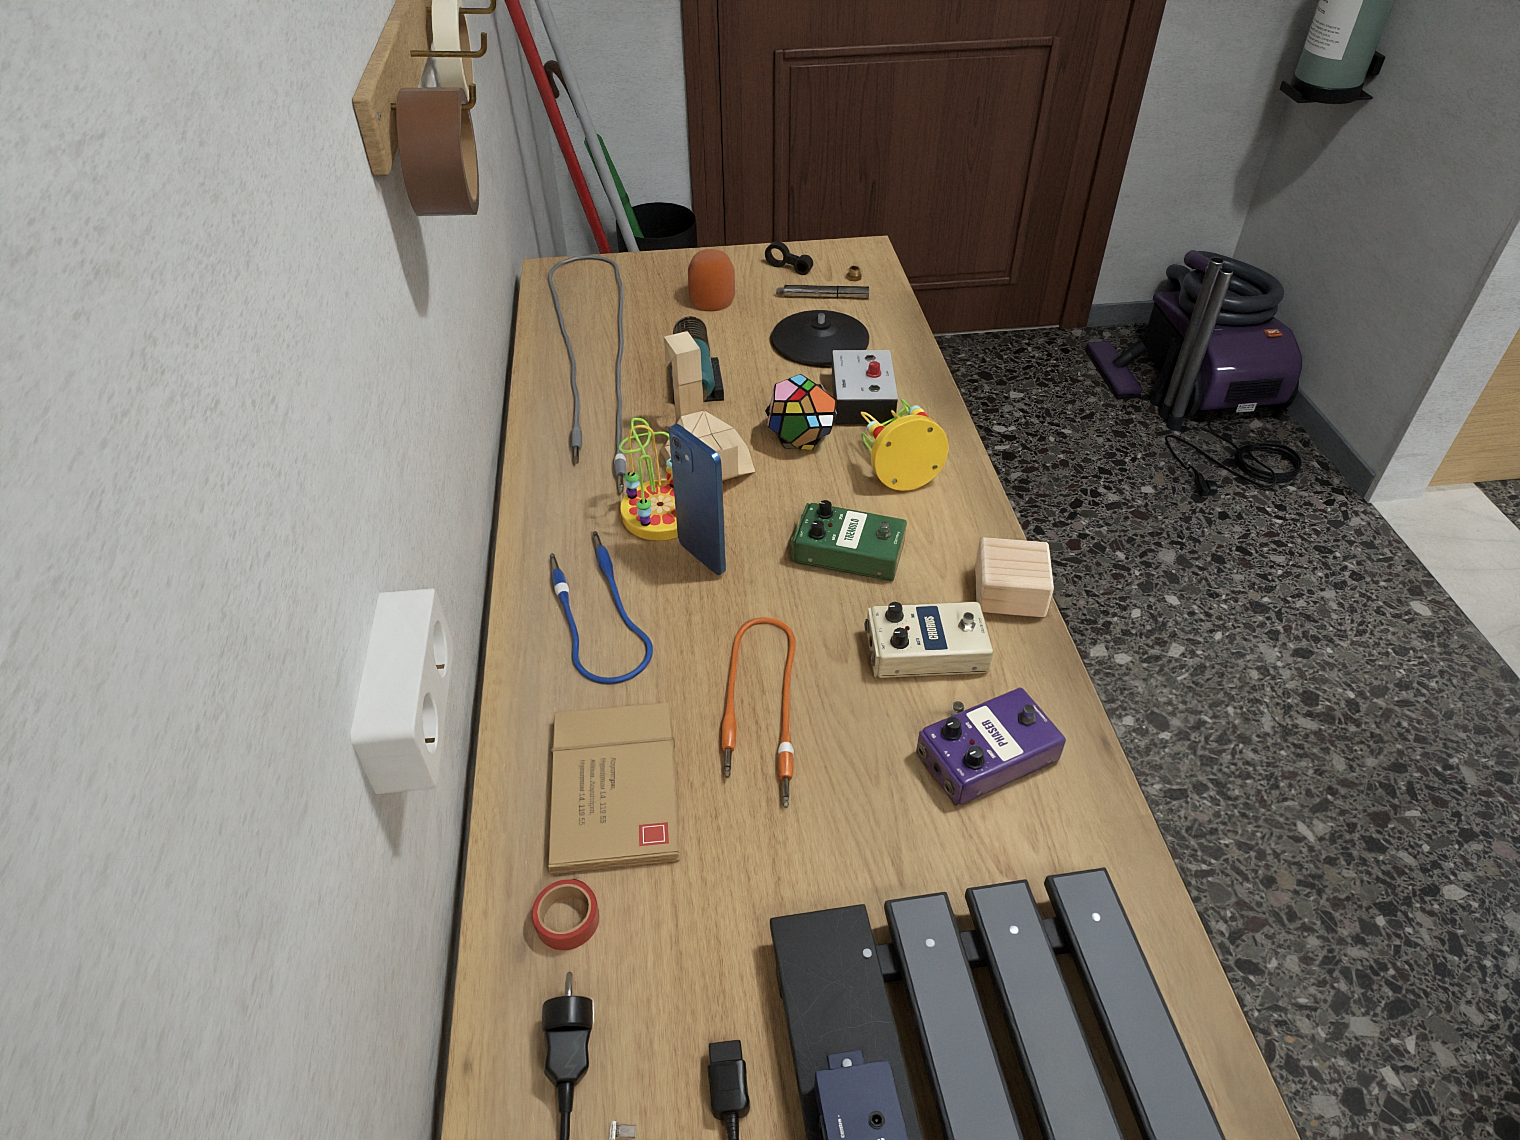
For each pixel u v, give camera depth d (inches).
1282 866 70.40
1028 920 30.49
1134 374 113.55
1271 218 109.08
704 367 51.23
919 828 34.36
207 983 16.87
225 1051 17.28
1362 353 96.91
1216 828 72.56
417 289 36.63
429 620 27.85
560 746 36.20
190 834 16.75
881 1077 26.38
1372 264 94.50
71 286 14.73
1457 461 97.36
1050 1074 27.37
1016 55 98.40
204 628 17.90
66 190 14.83
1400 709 79.99
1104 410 108.73
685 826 34.48
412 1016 28.12
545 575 43.19
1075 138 105.05
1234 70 102.16
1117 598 88.85
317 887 22.05
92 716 14.30
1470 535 94.16
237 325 20.49
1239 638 85.42
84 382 14.85
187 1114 15.87
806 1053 27.86
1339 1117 58.98
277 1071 19.24
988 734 35.38
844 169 104.14
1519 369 90.29
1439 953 65.90
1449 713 79.67
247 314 21.05
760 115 99.62
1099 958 29.64
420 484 34.47
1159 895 32.56
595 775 35.32
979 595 40.67
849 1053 27.78
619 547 44.40
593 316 58.25
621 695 38.54
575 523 45.55
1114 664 83.50
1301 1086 60.19
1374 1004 63.59
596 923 31.75
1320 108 99.72
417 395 35.19
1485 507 96.94
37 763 13.00
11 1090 11.99
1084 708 37.93
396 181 34.94
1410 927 67.17
